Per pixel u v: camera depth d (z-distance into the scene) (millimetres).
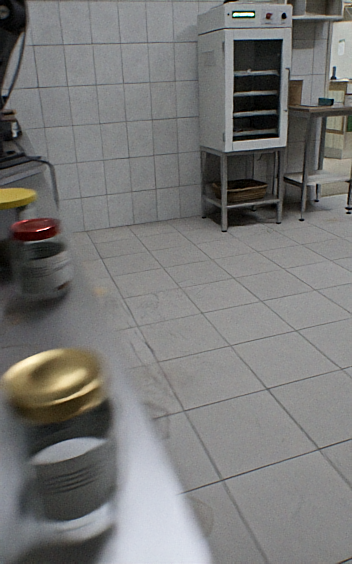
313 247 3153
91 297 577
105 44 3316
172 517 283
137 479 312
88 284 615
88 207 3662
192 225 3737
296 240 3298
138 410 376
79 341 480
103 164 3590
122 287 2675
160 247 3282
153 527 278
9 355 461
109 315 2362
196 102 3668
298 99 3717
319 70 3921
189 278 2754
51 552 266
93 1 3203
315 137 4119
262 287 2595
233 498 1310
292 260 2950
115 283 2732
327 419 1590
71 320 524
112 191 3682
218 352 2005
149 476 313
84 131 3464
